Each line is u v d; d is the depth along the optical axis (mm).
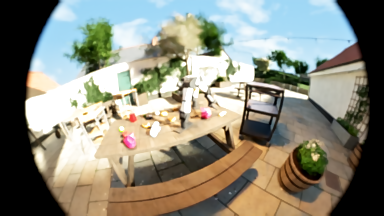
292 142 961
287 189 284
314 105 2105
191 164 1123
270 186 477
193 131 747
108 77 2704
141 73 3876
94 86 2160
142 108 3409
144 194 325
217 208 433
